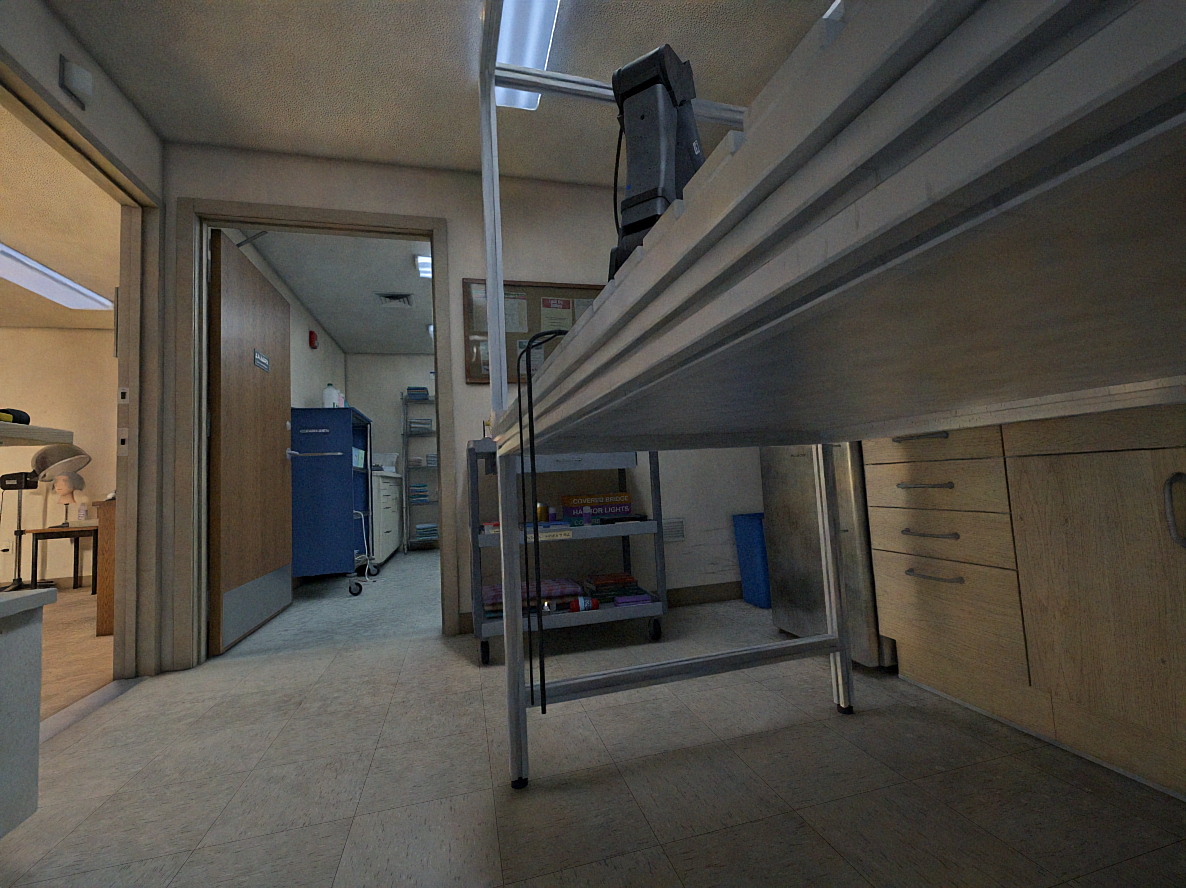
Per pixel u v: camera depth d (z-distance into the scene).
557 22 1.834
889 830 0.994
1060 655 1.182
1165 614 1.003
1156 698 1.020
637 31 1.889
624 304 0.343
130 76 1.968
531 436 0.558
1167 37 0.094
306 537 3.481
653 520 2.223
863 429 1.368
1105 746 1.158
